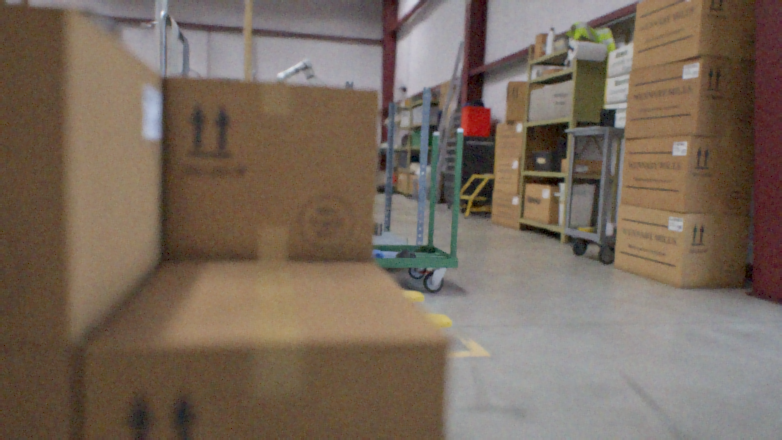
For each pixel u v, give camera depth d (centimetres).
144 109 83.7
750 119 320.8
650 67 349.4
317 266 99.8
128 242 75.7
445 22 996.0
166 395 56.5
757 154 299.3
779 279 292.7
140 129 81.4
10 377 53.5
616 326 236.3
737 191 323.0
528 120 591.6
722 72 313.5
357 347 59.8
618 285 322.1
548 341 211.6
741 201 324.1
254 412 58.4
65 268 53.5
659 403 158.9
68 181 52.8
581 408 153.3
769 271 298.2
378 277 92.6
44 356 53.9
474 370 178.3
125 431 56.0
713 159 318.4
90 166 58.4
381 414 61.1
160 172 98.1
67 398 54.7
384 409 61.1
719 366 192.1
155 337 57.7
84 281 57.3
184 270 91.4
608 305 272.8
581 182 557.0
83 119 55.9
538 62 567.9
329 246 105.1
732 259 327.5
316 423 59.8
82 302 56.8
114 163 67.7
